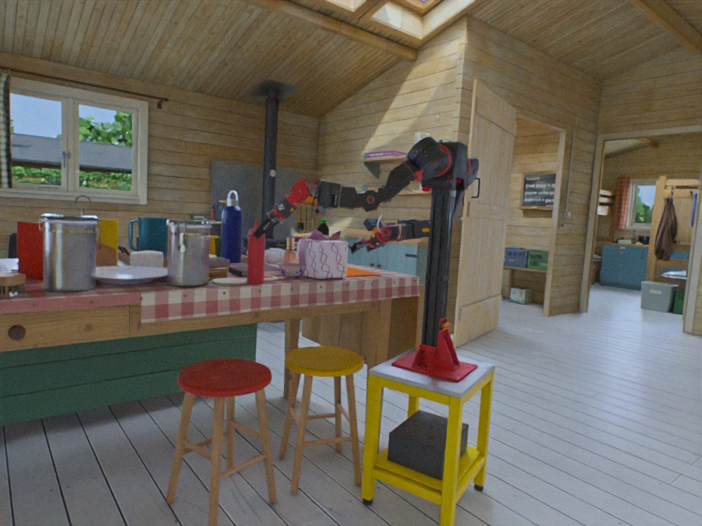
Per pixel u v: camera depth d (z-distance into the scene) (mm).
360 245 1866
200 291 1307
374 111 4599
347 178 4953
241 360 1633
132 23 3375
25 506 1476
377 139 4572
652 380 3076
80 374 1997
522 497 1674
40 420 2054
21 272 1346
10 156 3504
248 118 4793
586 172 5245
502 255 4271
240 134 4758
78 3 3117
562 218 5020
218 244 1921
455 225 3911
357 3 3468
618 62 4832
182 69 4034
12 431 1944
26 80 3603
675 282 5874
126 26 3400
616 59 4763
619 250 7877
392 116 4402
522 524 1522
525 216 6000
